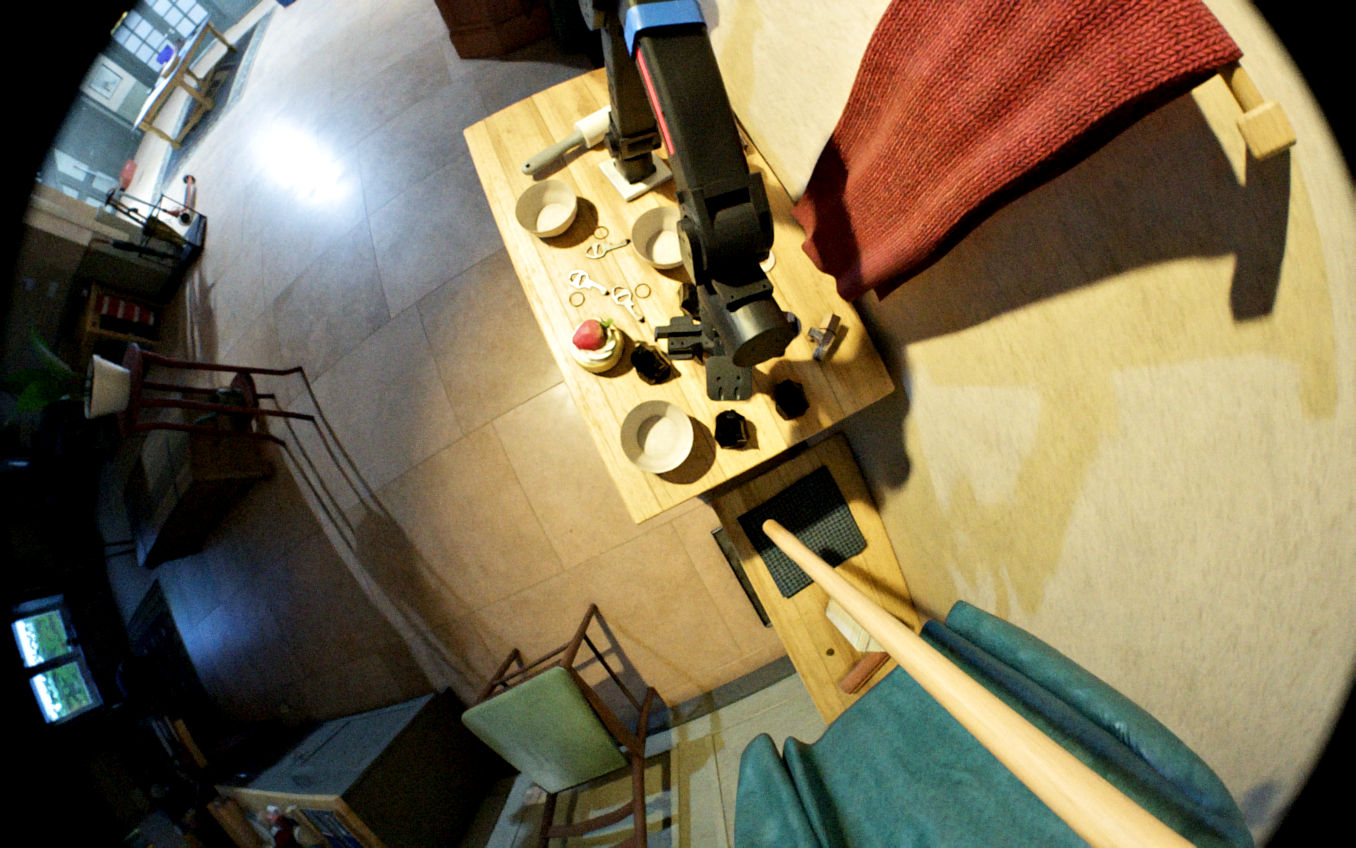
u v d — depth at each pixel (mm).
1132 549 264
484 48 1317
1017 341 352
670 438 592
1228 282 101
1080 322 261
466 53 1334
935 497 668
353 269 1337
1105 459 282
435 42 1361
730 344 346
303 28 1284
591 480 1380
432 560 1343
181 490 795
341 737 994
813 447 953
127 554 1129
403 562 1335
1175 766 107
